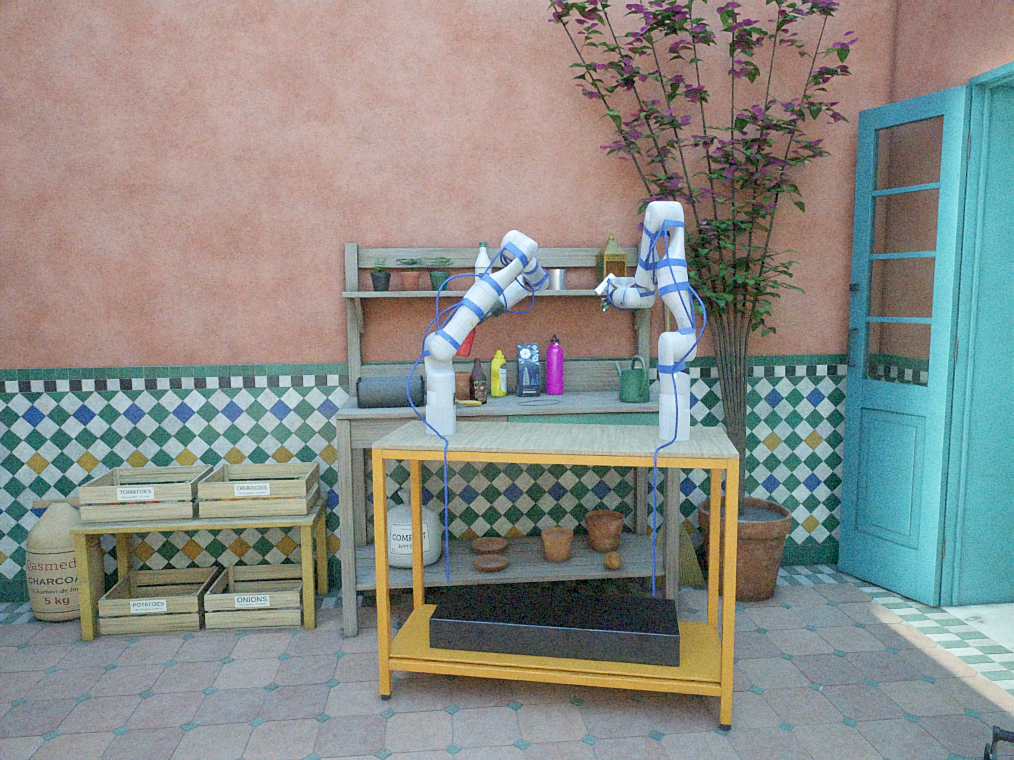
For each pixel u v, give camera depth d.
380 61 2.976
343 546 2.696
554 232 3.125
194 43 2.900
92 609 2.725
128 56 2.882
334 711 2.252
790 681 2.400
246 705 2.290
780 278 3.245
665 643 2.205
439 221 3.072
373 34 2.961
